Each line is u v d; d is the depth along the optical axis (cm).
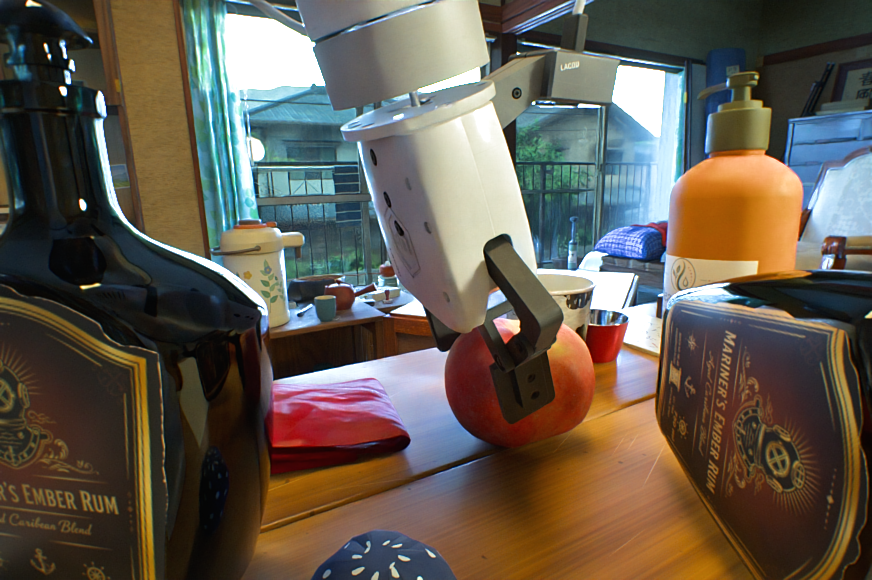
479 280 21.6
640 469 28.1
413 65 18.5
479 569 21.0
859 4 345.8
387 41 18.1
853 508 13.5
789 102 394.5
